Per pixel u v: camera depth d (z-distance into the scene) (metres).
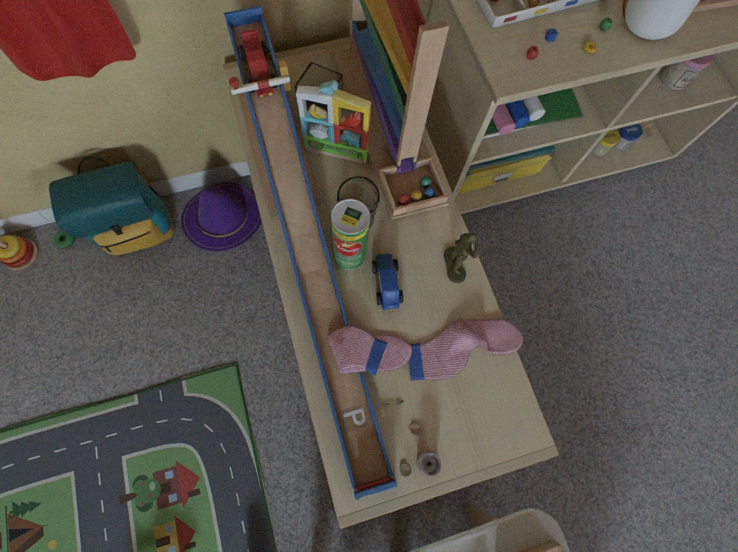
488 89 0.981
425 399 0.875
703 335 1.457
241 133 1.060
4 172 1.286
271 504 1.274
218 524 1.250
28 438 1.310
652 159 1.599
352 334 0.879
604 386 1.399
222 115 1.328
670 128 1.591
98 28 0.942
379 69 0.983
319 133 0.981
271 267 1.501
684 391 1.399
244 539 1.239
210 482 1.283
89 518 1.248
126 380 1.374
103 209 1.240
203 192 1.313
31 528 1.237
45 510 1.252
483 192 1.542
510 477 1.310
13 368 1.379
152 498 1.267
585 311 1.475
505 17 0.996
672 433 1.358
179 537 1.238
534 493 1.297
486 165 1.426
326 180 1.025
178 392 1.361
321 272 0.932
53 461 1.292
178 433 1.323
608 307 1.481
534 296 1.488
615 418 1.369
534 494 1.296
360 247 0.860
